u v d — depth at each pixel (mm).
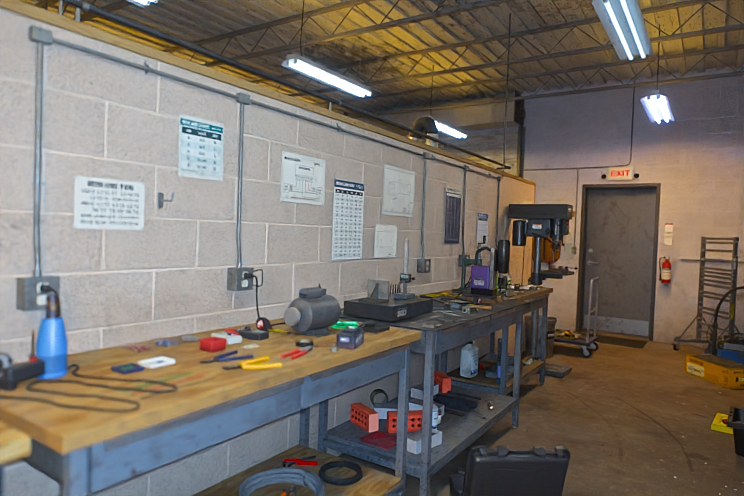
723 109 6714
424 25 5726
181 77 2104
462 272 4188
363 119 9244
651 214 7326
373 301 2729
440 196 4135
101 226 1854
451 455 2744
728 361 5209
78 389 1400
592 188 7705
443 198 4182
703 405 4368
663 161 7087
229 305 2368
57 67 1710
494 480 2293
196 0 5213
